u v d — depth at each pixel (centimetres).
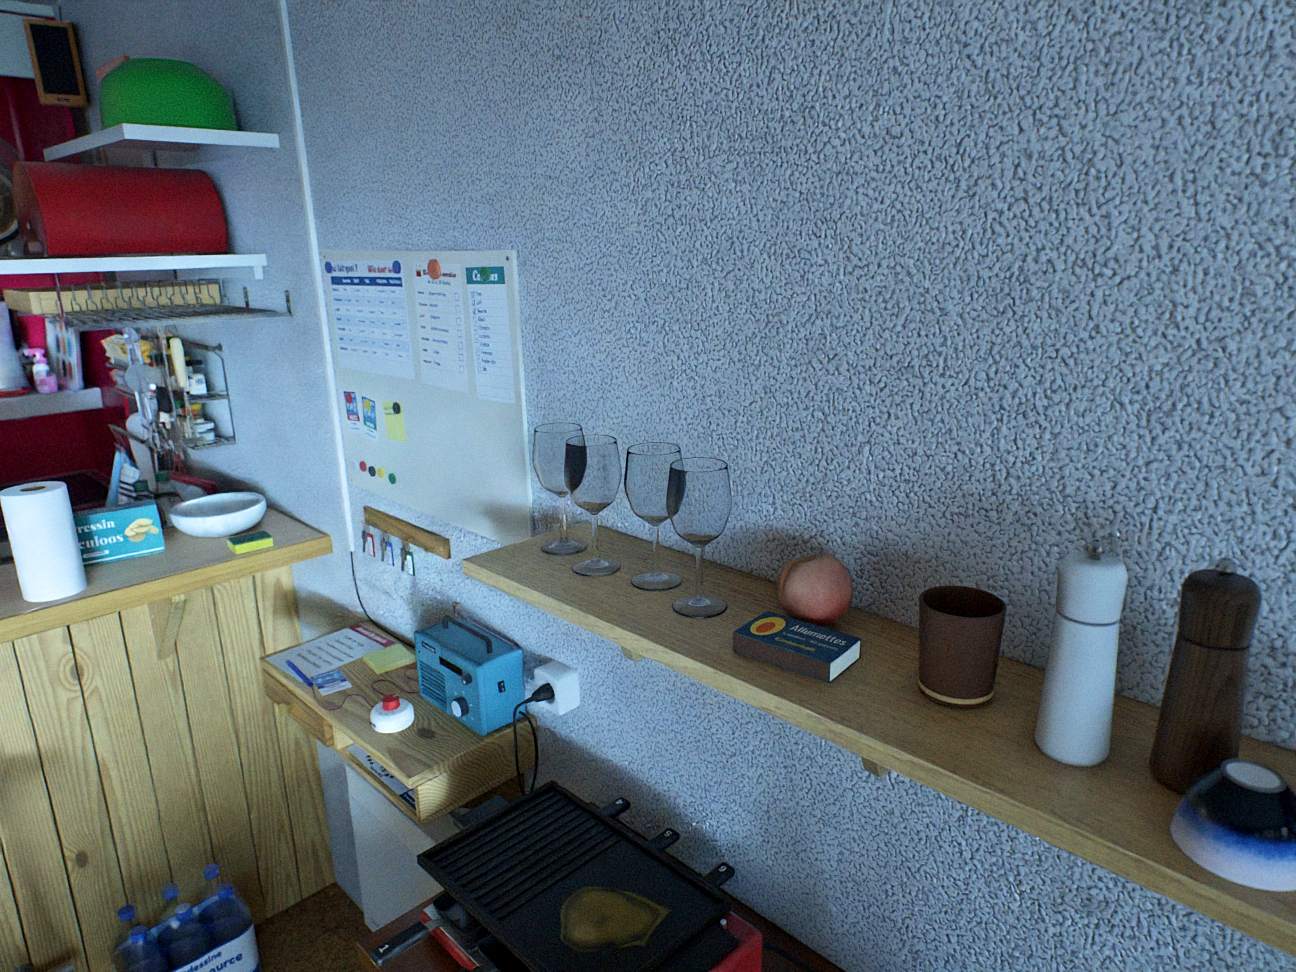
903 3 81.0
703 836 127.2
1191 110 67.0
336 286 171.7
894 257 86.8
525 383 135.3
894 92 83.3
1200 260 68.6
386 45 143.2
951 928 99.0
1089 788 66.5
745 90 95.3
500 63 123.7
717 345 105.7
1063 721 68.9
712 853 126.5
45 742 191.6
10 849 190.8
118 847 206.3
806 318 95.7
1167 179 69.0
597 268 118.1
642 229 110.6
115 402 307.1
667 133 104.4
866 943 108.7
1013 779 67.7
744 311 101.6
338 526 197.6
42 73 245.1
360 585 195.7
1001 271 79.6
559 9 113.1
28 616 162.5
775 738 112.5
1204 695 63.3
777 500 104.0
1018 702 78.6
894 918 104.6
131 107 167.5
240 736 221.9
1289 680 70.3
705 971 97.9
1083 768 69.0
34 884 195.4
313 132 167.1
